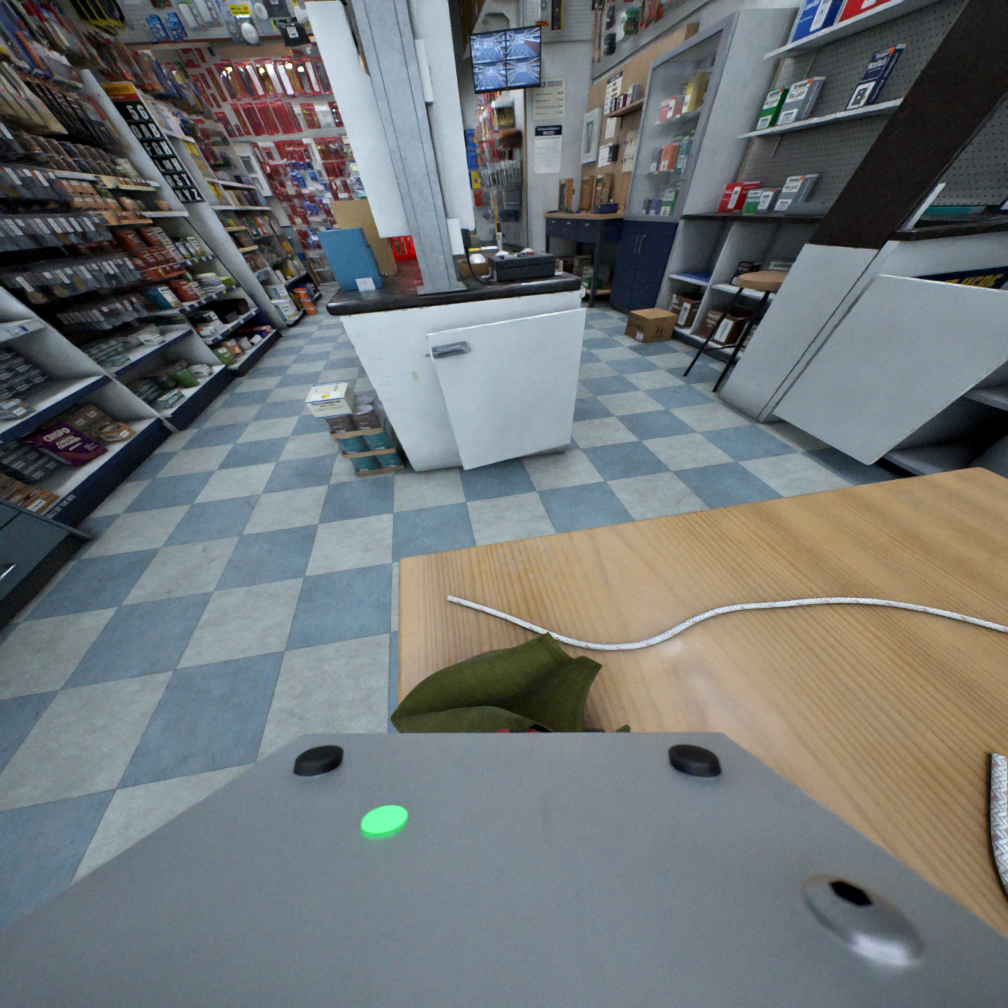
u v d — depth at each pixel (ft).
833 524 1.069
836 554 0.984
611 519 4.206
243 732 2.711
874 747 0.650
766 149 6.560
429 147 2.417
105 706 2.930
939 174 3.171
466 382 3.582
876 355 3.849
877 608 0.855
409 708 0.590
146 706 2.908
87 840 2.287
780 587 0.917
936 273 3.861
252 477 5.416
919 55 4.472
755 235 6.692
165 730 2.759
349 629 3.323
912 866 0.537
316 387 4.428
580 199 12.600
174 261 8.086
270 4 9.002
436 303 3.258
